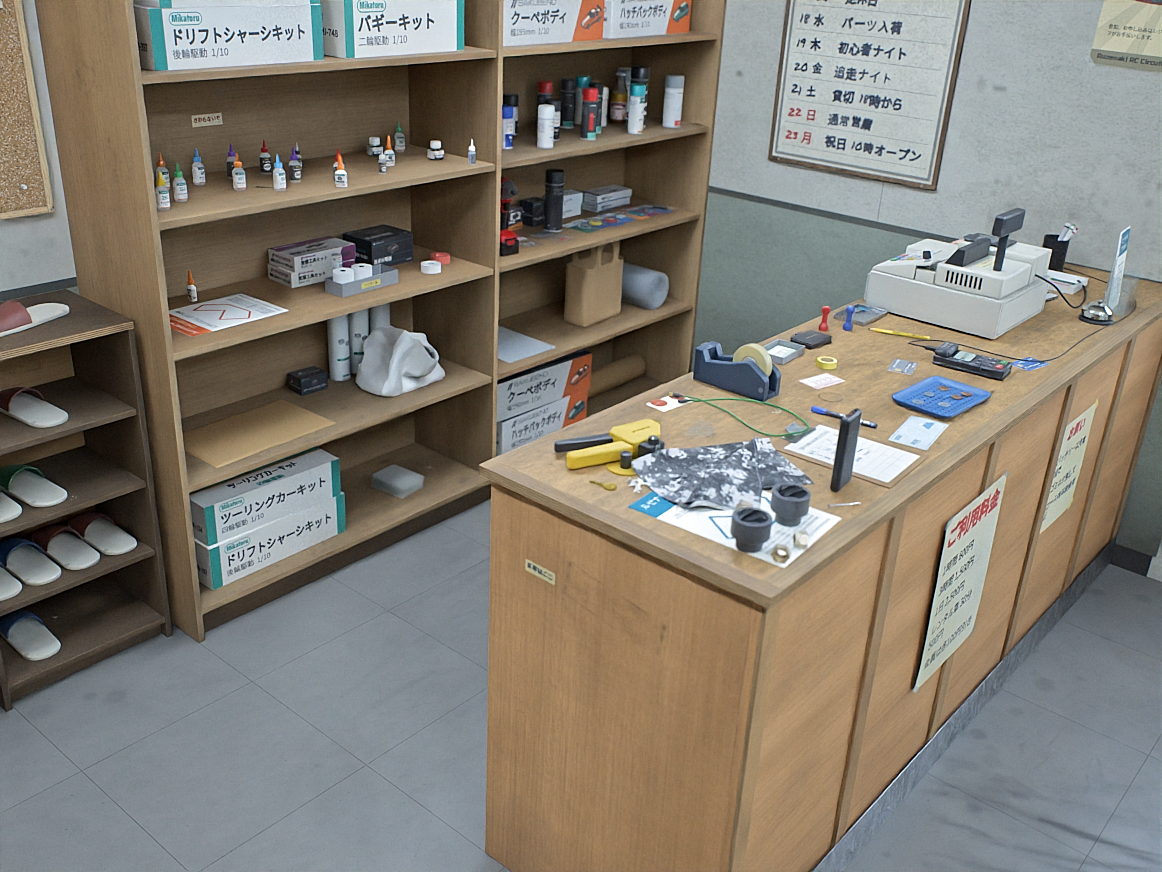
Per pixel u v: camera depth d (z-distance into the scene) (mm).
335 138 3344
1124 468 3431
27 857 2347
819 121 3850
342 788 2564
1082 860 2477
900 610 2219
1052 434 2680
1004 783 2685
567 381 4055
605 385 4443
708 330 4425
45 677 2837
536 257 3619
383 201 3556
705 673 1827
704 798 1914
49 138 2725
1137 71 3191
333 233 3445
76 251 2834
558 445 2062
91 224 2742
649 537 1821
